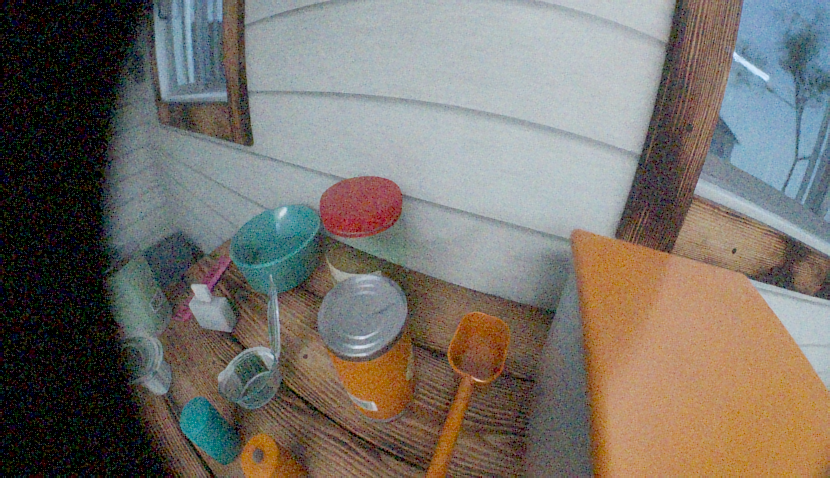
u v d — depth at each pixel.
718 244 0.251
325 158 0.323
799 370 0.075
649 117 0.233
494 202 0.304
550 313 0.350
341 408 0.181
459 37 0.235
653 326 0.105
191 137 0.388
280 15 0.238
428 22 0.232
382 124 0.287
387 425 0.185
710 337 0.100
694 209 0.242
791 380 0.071
